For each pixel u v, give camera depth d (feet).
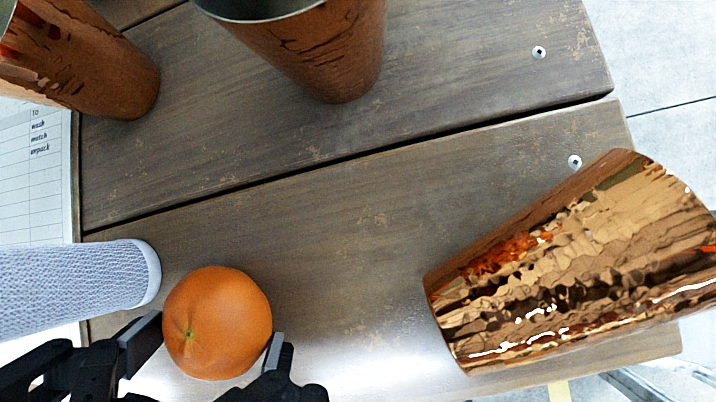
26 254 0.441
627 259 0.319
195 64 0.703
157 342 0.542
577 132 0.548
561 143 0.552
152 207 0.705
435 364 0.574
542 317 0.358
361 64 0.474
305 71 0.439
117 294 0.580
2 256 0.407
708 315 2.085
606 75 0.541
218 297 0.499
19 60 0.413
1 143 0.804
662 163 2.908
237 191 0.668
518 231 0.410
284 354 0.529
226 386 0.648
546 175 0.555
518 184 0.564
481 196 0.575
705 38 2.862
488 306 0.387
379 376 0.592
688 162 2.856
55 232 0.741
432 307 0.429
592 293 0.335
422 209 0.594
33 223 0.760
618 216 0.333
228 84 0.683
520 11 0.576
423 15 0.611
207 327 0.480
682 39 2.909
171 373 0.675
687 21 2.904
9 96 0.467
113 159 0.734
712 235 0.283
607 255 0.329
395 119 0.611
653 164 0.332
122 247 0.632
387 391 0.587
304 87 0.539
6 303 0.384
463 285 0.416
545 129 0.559
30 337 0.745
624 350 0.512
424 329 0.581
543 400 3.011
